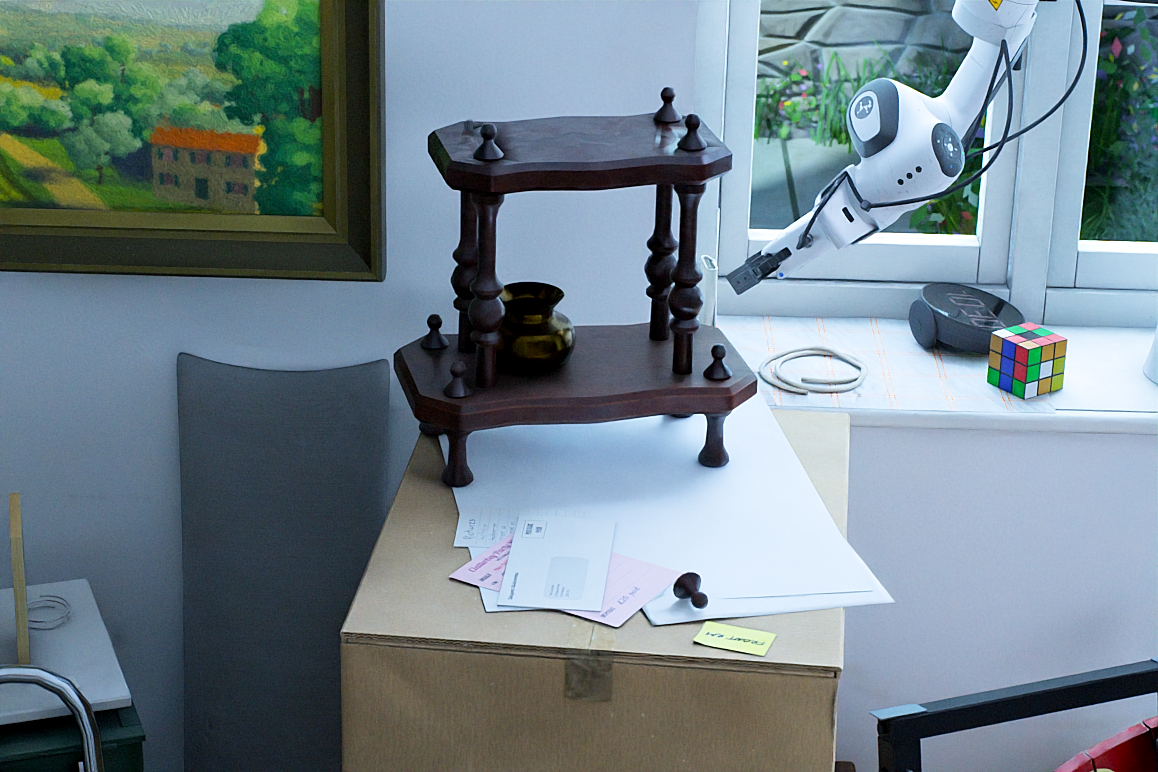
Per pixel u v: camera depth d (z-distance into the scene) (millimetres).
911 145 3357
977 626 3582
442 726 2770
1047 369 3481
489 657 2731
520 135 3038
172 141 3321
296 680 3496
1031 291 3714
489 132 2938
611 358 3146
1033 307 3723
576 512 3011
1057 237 3697
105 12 3255
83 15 3257
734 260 3719
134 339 3443
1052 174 3647
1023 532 3526
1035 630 3583
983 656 3599
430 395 3029
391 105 3315
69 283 3415
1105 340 3683
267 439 3445
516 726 2760
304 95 3293
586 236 3377
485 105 3312
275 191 3345
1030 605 3568
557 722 2753
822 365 3571
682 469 3127
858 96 3430
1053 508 3512
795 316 3736
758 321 3717
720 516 3010
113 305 3425
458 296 3126
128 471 3516
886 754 2835
